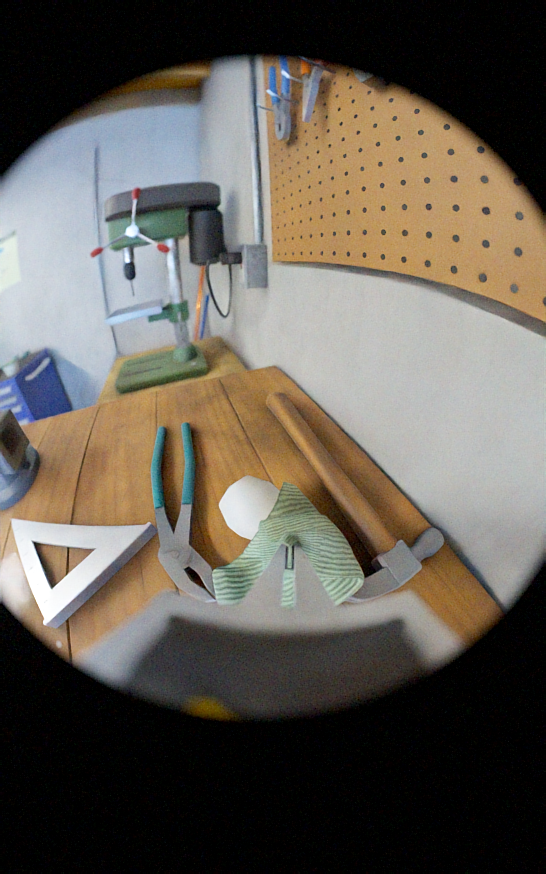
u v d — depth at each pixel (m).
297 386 0.466
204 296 1.350
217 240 0.567
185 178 0.907
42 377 0.946
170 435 0.329
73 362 1.184
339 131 0.128
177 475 0.265
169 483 0.253
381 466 0.268
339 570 0.128
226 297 0.864
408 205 0.120
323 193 0.204
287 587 0.140
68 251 0.850
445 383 0.164
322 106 0.118
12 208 0.475
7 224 0.512
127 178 0.771
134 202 0.388
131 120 0.519
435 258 0.121
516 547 0.073
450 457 0.164
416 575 0.131
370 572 0.148
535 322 0.069
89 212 0.788
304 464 0.277
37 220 0.631
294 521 0.166
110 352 1.273
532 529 0.063
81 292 1.015
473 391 0.135
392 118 0.073
